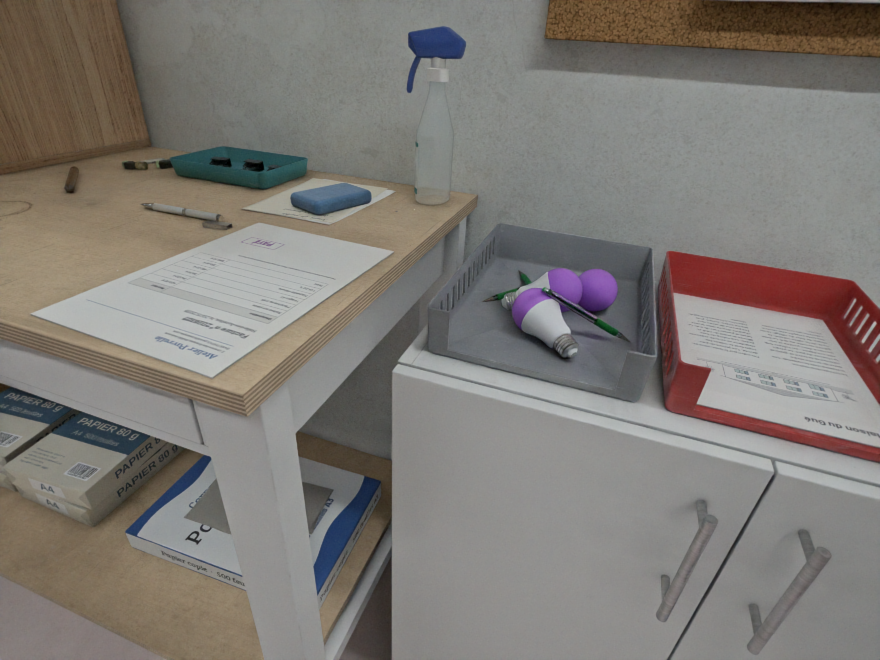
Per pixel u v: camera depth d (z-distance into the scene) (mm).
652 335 546
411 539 706
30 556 957
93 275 510
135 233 618
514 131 801
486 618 735
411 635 836
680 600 579
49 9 824
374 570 989
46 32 827
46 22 824
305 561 544
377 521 1068
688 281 777
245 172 805
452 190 884
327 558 930
